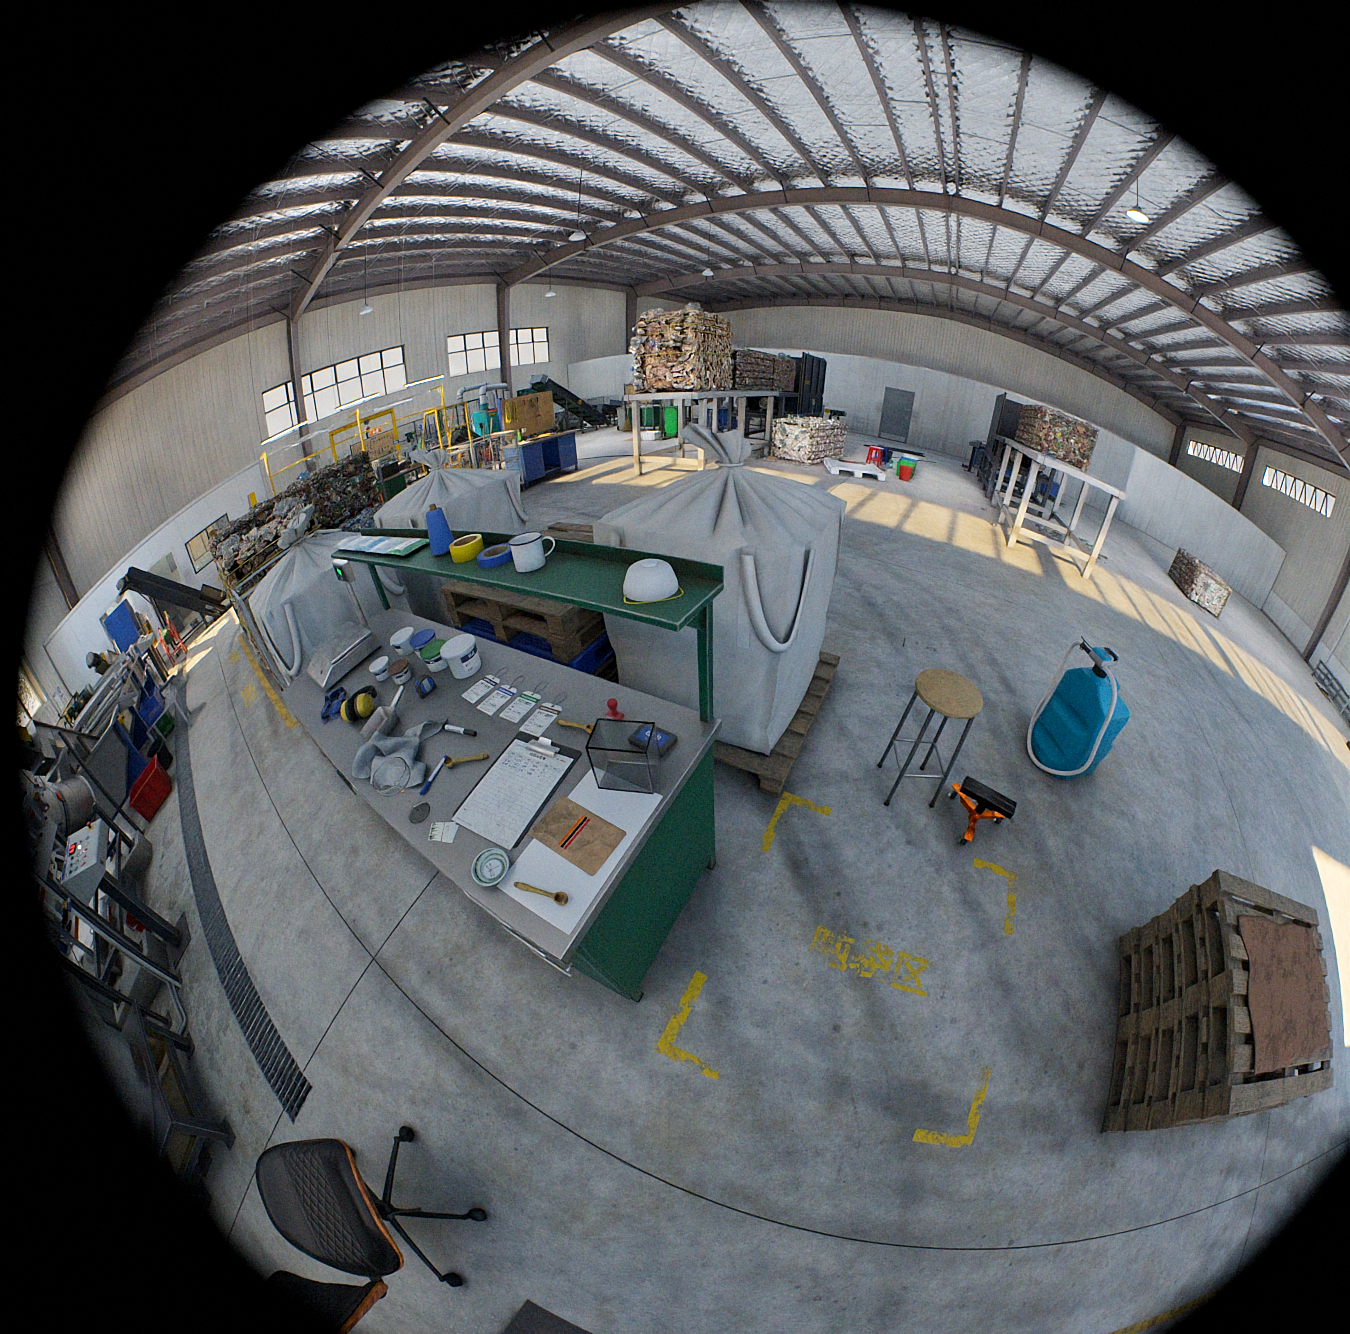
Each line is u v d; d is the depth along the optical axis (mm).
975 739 2425
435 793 965
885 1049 1268
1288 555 6869
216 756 1824
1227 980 687
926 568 4242
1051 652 3264
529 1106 1022
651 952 1336
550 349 14183
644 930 1202
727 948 1548
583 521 4852
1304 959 552
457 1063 1071
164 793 1335
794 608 1571
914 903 1697
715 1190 887
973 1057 1210
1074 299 7864
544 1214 717
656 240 9638
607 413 12862
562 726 1164
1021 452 5291
